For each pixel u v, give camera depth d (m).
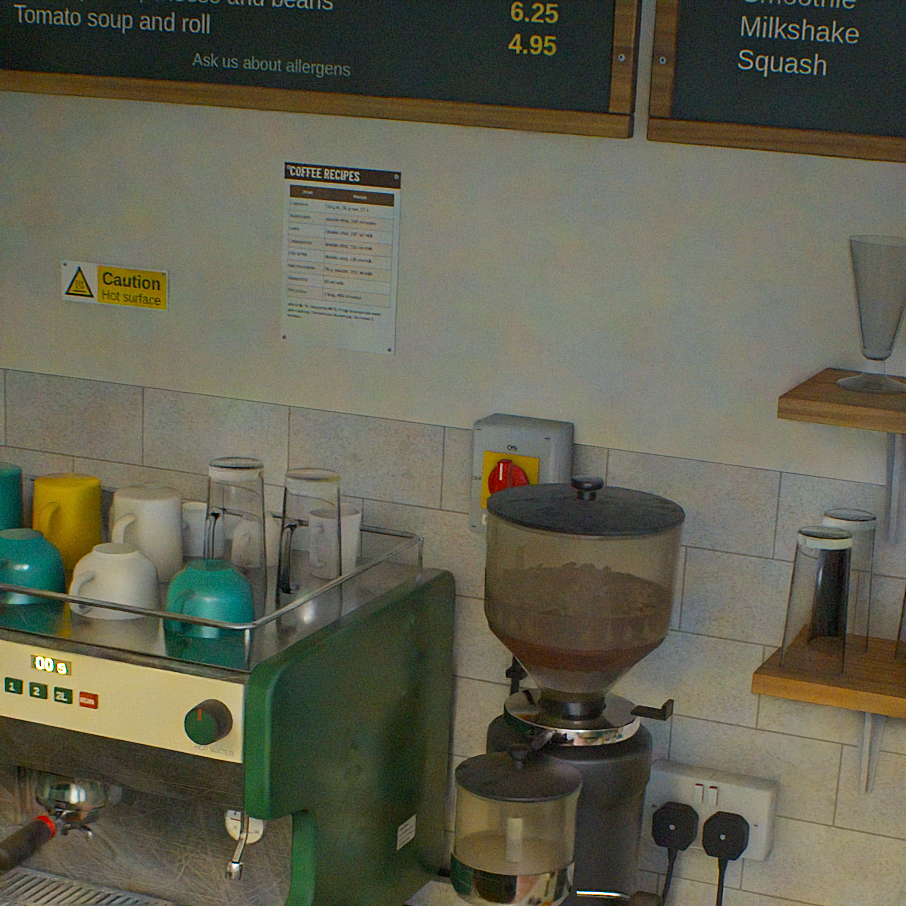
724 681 2.583
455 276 2.573
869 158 2.331
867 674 2.365
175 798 2.317
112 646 2.297
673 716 2.621
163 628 2.363
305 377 2.685
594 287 2.512
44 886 2.528
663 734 2.632
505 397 2.591
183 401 2.760
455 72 2.491
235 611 2.344
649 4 2.397
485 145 2.515
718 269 2.450
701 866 2.661
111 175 2.711
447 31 2.481
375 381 2.650
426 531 2.679
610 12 2.403
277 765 2.263
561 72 2.444
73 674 2.317
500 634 2.328
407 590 2.515
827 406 2.241
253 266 2.671
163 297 2.727
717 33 2.365
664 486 2.545
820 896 2.611
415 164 2.554
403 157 2.557
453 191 2.545
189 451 2.776
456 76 2.492
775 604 2.533
